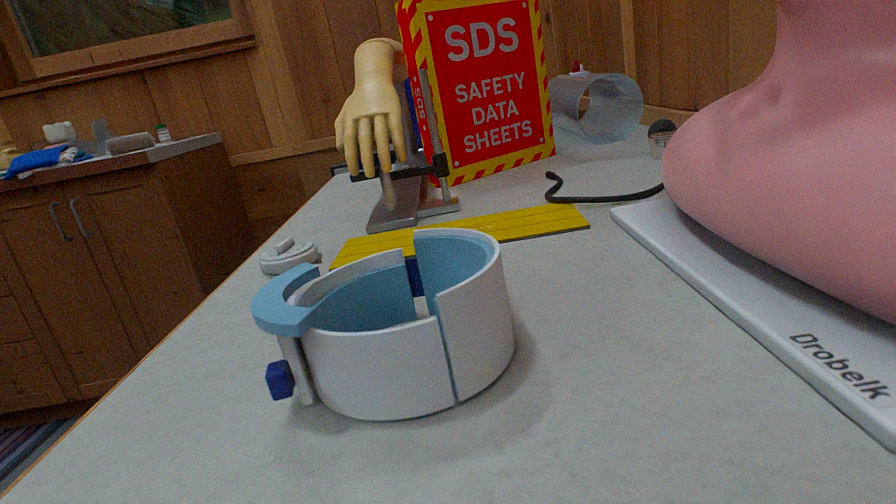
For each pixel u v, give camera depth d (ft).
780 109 1.068
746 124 1.132
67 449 1.105
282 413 1.084
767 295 1.086
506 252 1.754
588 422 0.886
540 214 2.043
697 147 1.303
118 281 5.292
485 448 0.872
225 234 6.071
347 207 2.922
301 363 1.047
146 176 4.940
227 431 1.059
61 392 5.715
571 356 1.086
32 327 5.442
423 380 0.946
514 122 3.049
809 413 0.812
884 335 0.889
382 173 2.364
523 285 1.472
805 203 0.940
